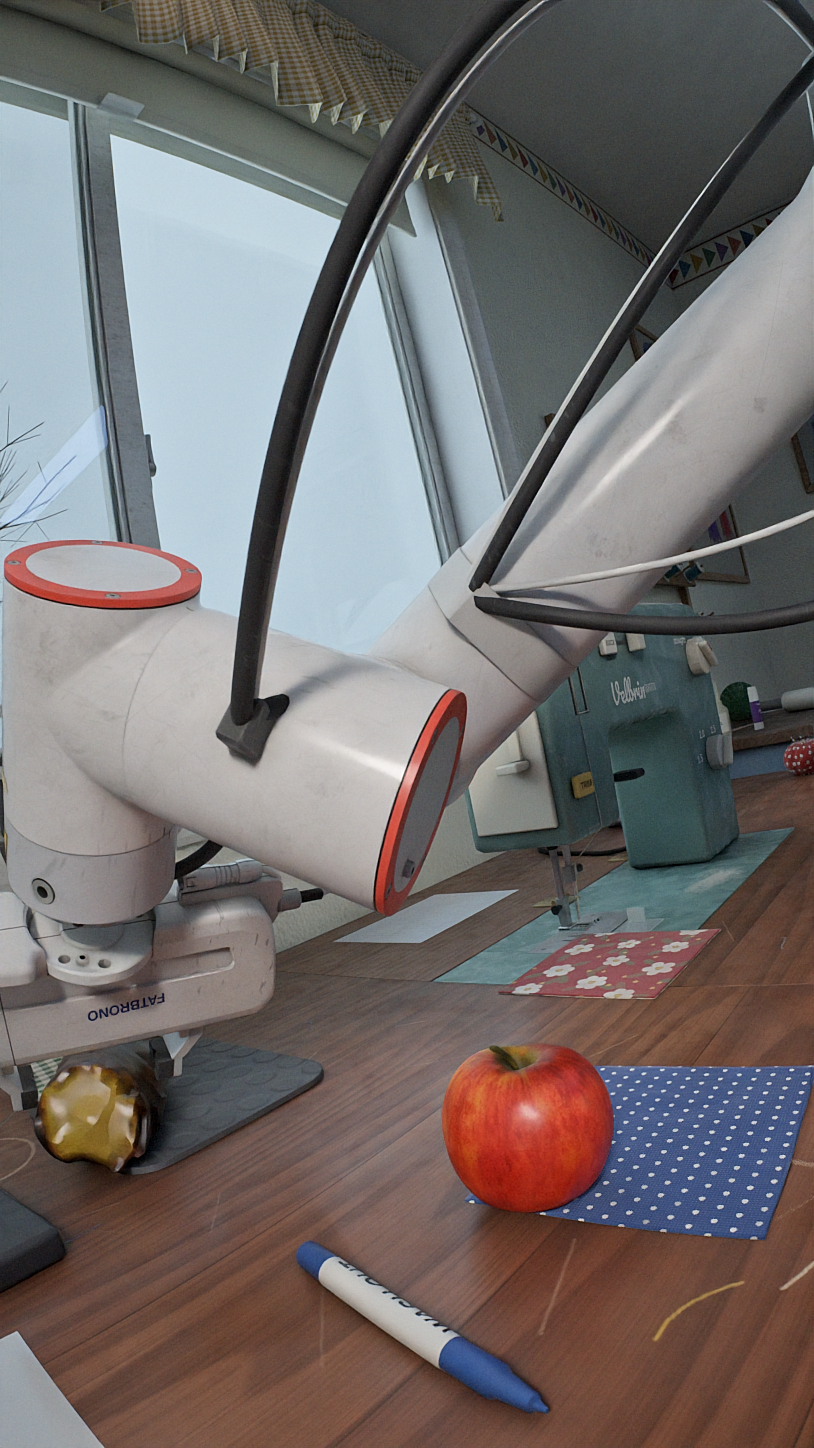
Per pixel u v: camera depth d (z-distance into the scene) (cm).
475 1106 27.7
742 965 47.8
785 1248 21.4
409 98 15.6
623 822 83.6
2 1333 23.9
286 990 68.1
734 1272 21.2
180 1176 36.3
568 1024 46.4
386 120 112.6
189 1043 41.6
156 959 36.8
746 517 246.8
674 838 79.6
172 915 37.2
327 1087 45.0
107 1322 24.6
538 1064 28.4
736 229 230.8
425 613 34.9
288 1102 43.8
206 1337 23.4
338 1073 46.9
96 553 30.7
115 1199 34.6
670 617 30.0
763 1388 16.1
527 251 166.0
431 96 15.5
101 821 29.6
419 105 15.6
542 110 168.2
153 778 26.6
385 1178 33.1
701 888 68.9
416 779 24.3
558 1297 22.5
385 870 24.4
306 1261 26.3
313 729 24.9
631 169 197.0
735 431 30.8
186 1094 46.5
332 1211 31.0
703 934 55.9
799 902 56.7
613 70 155.3
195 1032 41.4
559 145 183.2
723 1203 24.9
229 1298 25.7
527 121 171.9
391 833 24.0
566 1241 25.5
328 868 25.4
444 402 142.1
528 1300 22.7
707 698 83.0
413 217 140.6
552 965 58.3
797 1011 38.7
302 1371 21.1
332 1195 32.4
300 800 24.7
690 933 57.0
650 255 240.4
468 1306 23.1
